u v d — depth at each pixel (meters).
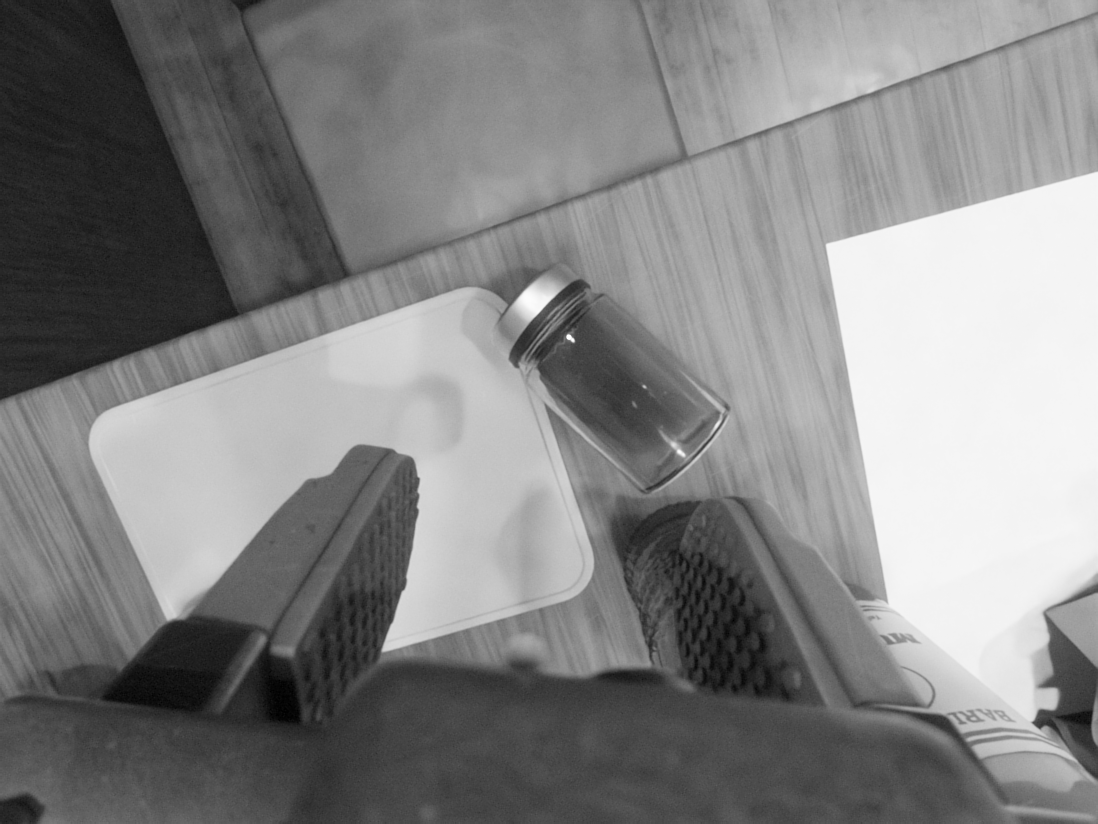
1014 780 0.152
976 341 0.249
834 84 0.914
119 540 0.284
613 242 0.249
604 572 0.276
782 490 0.265
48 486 0.281
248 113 0.962
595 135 0.497
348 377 0.263
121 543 0.285
